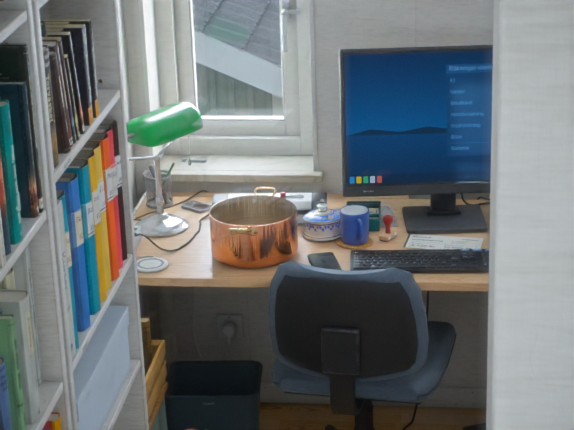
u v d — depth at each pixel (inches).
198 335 189.69
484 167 164.82
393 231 165.89
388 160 164.73
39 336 107.25
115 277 125.24
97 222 118.83
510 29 24.54
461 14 171.00
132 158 165.70
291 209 163.63
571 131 25.05
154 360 153.70
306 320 152.71
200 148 186.79
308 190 180.89
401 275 149.79
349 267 158.58
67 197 112.05
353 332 150.99
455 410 188.18
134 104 179.37
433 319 185.25
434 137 164.25
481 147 164.42
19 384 98.07
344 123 164.04
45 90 102.52
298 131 185.79
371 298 149.44
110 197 122.82
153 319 189.57
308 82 182.12
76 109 112.79
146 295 188.45
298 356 155.68
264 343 189.06
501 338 26.57
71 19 115.75
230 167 182.00
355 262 158.11
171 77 183.84
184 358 191.11
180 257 162.59
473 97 163.45
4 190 94.84
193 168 182.08
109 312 129.57
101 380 122.40
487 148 164.44
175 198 179.83
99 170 119.70
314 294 150.56
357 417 167.28
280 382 159.31
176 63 183.97
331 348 152.19
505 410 27.08
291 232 159.67
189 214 174.68
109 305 132.70
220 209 164.37
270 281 156.35
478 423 184.92
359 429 167.65
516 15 24.44
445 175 165.00
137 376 134.99
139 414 136.40
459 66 162.85
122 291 132.06
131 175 180.27
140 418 136.54
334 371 153.07
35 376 102.10
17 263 104.31
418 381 156.45
